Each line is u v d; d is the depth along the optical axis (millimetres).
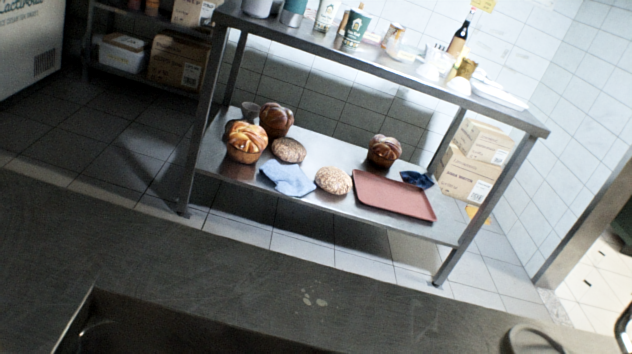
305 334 333
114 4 2319
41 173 1682
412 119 2860
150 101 2566
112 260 331
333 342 335
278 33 1352
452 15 2508
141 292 315
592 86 2161
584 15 2366
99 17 2594
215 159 1740
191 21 2341
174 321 318
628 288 2517
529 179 2510
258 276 372
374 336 354
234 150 1748
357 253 1941
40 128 1945
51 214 349
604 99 2045
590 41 2261
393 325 372
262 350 330
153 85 2488
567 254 2069
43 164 1734
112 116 2265
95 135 2055
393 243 2106
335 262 1835
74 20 2606
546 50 2576
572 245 2039
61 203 364
